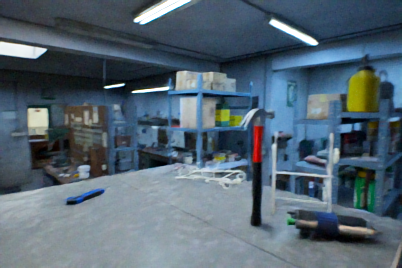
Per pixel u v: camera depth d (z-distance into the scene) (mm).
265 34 3057
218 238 605
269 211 771
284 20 2553
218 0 2128
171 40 3349
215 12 2387
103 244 576
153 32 3013
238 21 2621
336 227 596
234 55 4220
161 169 1314
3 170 5926
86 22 2688
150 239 600
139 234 624
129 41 3124
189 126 2649
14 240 592
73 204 815
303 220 612
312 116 1951
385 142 1459
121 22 2679
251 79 4361
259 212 677
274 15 2411
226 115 2980
